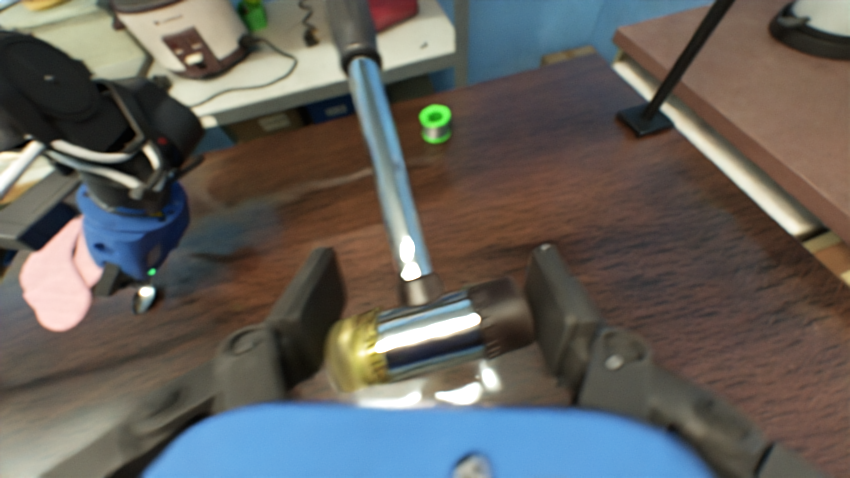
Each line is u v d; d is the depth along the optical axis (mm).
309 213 450
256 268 411
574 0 1237
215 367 77
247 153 537
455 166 465
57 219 274
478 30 1246
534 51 1389
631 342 75
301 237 429
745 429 58
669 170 417
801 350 292
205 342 364
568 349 84
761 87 487
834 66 492
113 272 305
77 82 202
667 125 444
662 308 326
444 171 463
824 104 454
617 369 67
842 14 470
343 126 546
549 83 543
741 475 57
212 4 687
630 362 68
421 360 101
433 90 1248
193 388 72
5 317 416
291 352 85
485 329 101
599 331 83
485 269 372
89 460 61
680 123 549
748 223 364
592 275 353
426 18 813
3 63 169
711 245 356
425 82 1283
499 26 1253
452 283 368
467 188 440
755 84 492
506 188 433
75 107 200
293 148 530
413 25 801
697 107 504
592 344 79
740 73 509
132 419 66
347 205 450
